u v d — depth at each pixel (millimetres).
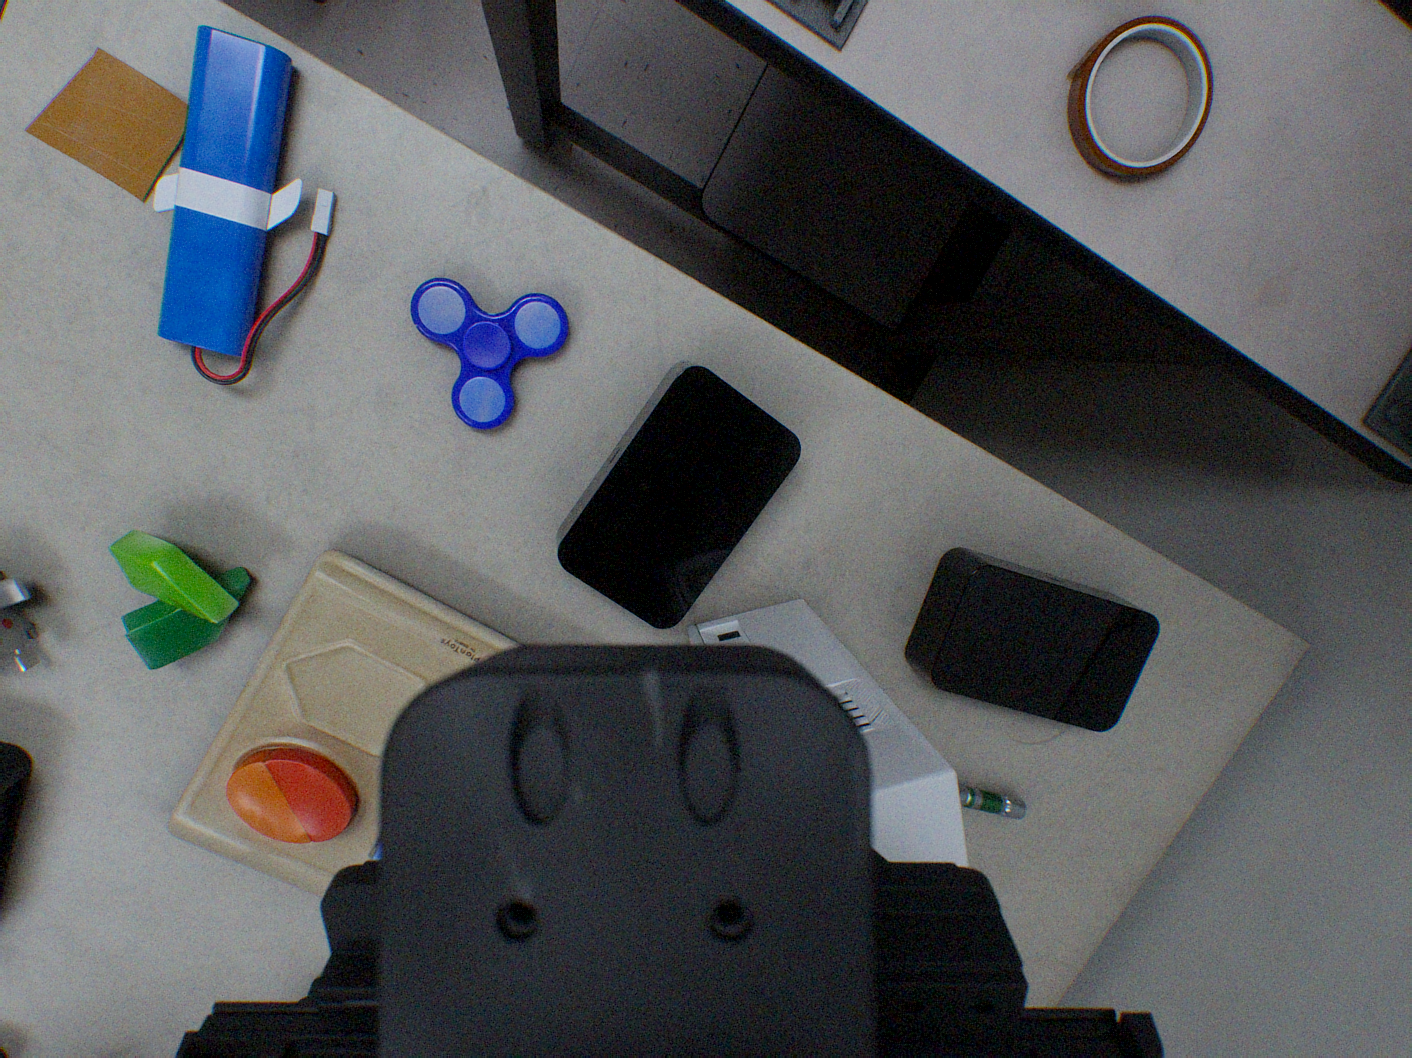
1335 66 418
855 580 455
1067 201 419
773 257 1086
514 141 1196
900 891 145
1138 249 429
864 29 388
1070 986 563
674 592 407
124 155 364
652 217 1244
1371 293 451
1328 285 446
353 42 1142
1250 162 425
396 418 405
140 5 351
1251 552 589
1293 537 564
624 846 76
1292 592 547
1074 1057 142
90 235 370
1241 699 505
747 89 1217
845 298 1110
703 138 1226
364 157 376
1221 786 530
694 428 389
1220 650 495
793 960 75
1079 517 462
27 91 354
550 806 78
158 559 375
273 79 349
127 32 353
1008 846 511
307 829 417
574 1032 75
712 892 75
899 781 270
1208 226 430
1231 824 513
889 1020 139
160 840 443
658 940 75
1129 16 400
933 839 275
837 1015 75
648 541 399
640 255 400
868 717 314
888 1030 140
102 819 437
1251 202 430
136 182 367
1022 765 497
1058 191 417
